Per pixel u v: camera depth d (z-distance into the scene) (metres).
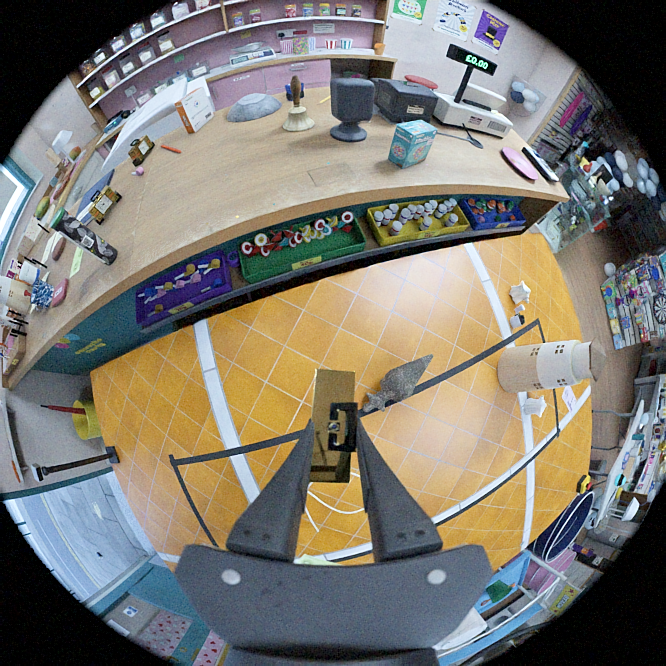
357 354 0.543
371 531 0.075
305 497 0.102
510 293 0.574
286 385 0.528
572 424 0.495
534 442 0.492
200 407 0.512
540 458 0.478
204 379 0.526
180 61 0.501
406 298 0.571
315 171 0.397
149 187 0.402
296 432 0.507
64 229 0.187
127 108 0.631
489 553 0.405
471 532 0.437
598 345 0.227
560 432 0.493
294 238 0.628
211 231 0.368
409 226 0.697
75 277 0.355
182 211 0.380
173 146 0.439
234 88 0.841
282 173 0.396
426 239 0.680
